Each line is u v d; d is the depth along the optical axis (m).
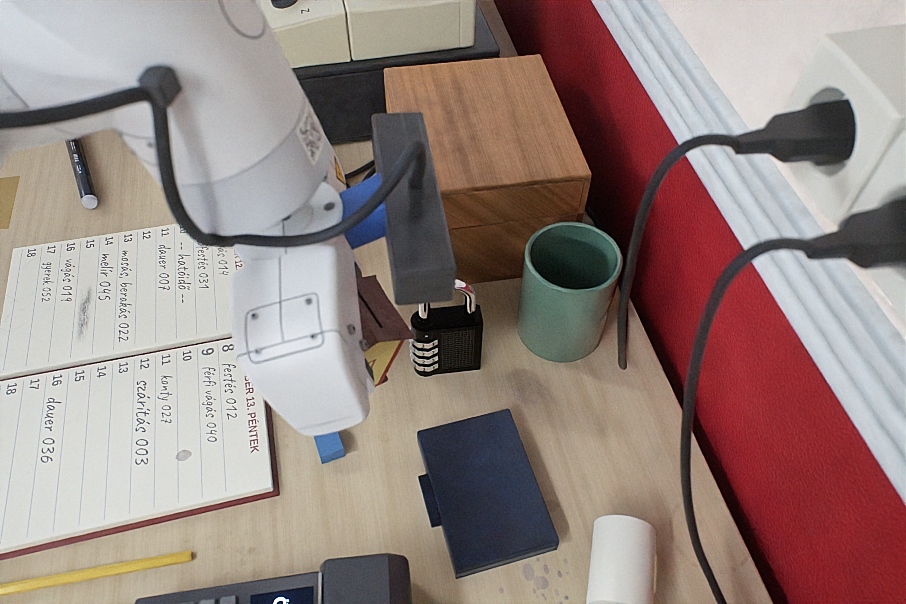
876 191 0.316
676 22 0.549
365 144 0.794
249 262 0.370
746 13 0.462
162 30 0.263
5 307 0.636
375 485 0.549
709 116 0.500
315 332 0.338
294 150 0.329
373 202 0.346
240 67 0.290
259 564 0.512
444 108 0.641
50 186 0.744
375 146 0.412
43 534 0.514
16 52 0.266
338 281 0.355
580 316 0.568
